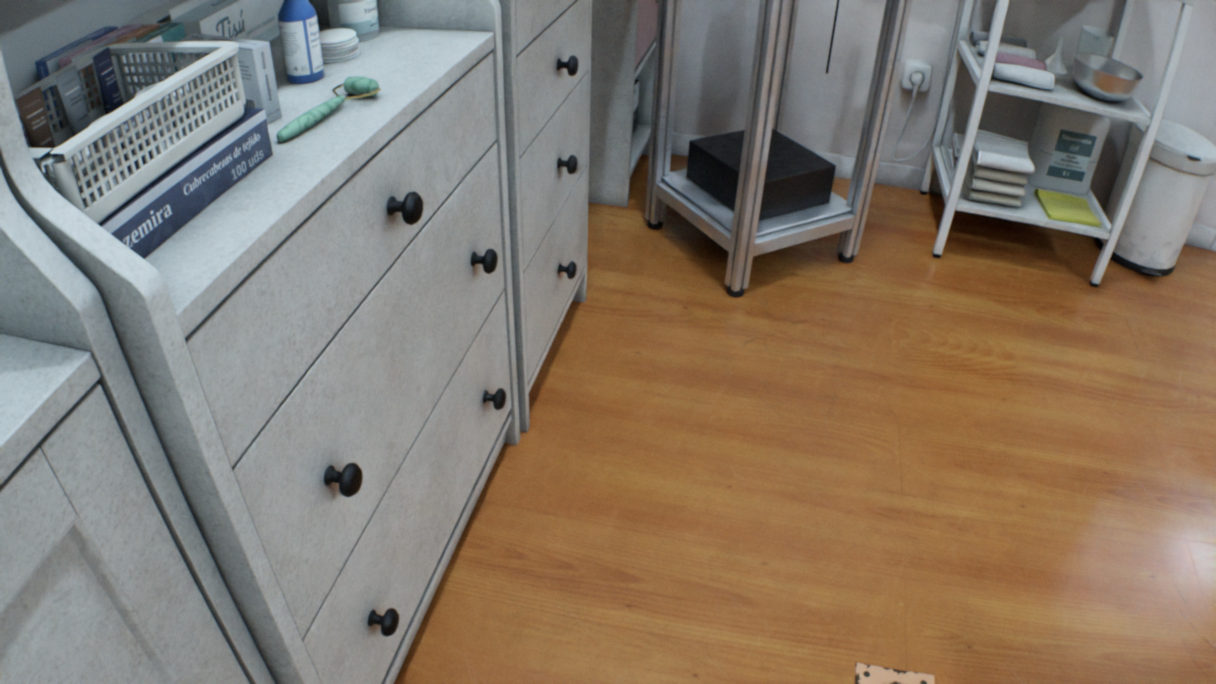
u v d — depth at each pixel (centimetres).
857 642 118.2
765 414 157.0
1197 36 184.5
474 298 113.3
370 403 85.7
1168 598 122.9
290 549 73.1
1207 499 140.6
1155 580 126.0
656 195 202.9
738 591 125.2
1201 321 189.2
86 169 49.9
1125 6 183.8
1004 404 161.1
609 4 185.8
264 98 75.5
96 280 48.4
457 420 114.8
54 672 48.3
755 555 130.7
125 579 55.3
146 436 55.4
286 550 72.4
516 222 123.2
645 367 167.0
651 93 233.6
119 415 52.6
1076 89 178.8
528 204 127.0
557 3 122.2
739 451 149.0
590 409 156.8
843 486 142.8
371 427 86.9
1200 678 110.4
